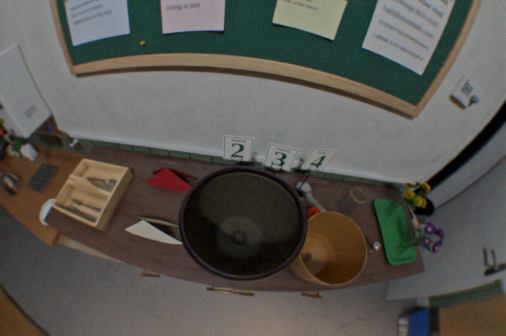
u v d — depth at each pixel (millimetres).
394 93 359
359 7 218
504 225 289
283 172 678
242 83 426
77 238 376
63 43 257
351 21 248
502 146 420
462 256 518
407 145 511
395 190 685
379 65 312
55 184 583
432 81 291
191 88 446
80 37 265
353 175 652
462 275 438
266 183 418
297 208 360
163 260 408
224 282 395
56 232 442
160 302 875
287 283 408
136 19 265
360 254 344
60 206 408
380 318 847
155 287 941
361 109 438
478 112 298
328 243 472
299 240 287
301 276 358
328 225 445
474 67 200
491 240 348
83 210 439
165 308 854
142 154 652
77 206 442
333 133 528
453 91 288
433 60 247
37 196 507
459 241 604
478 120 320
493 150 502
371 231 534
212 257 362
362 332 785
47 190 548
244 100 469
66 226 388
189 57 351
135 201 512
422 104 349
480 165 621
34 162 627
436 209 1010
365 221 562
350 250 387
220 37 318
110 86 432
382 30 241
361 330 799
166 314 825
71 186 467
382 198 644
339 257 417
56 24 199
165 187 562
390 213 589
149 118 544
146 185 560
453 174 884
